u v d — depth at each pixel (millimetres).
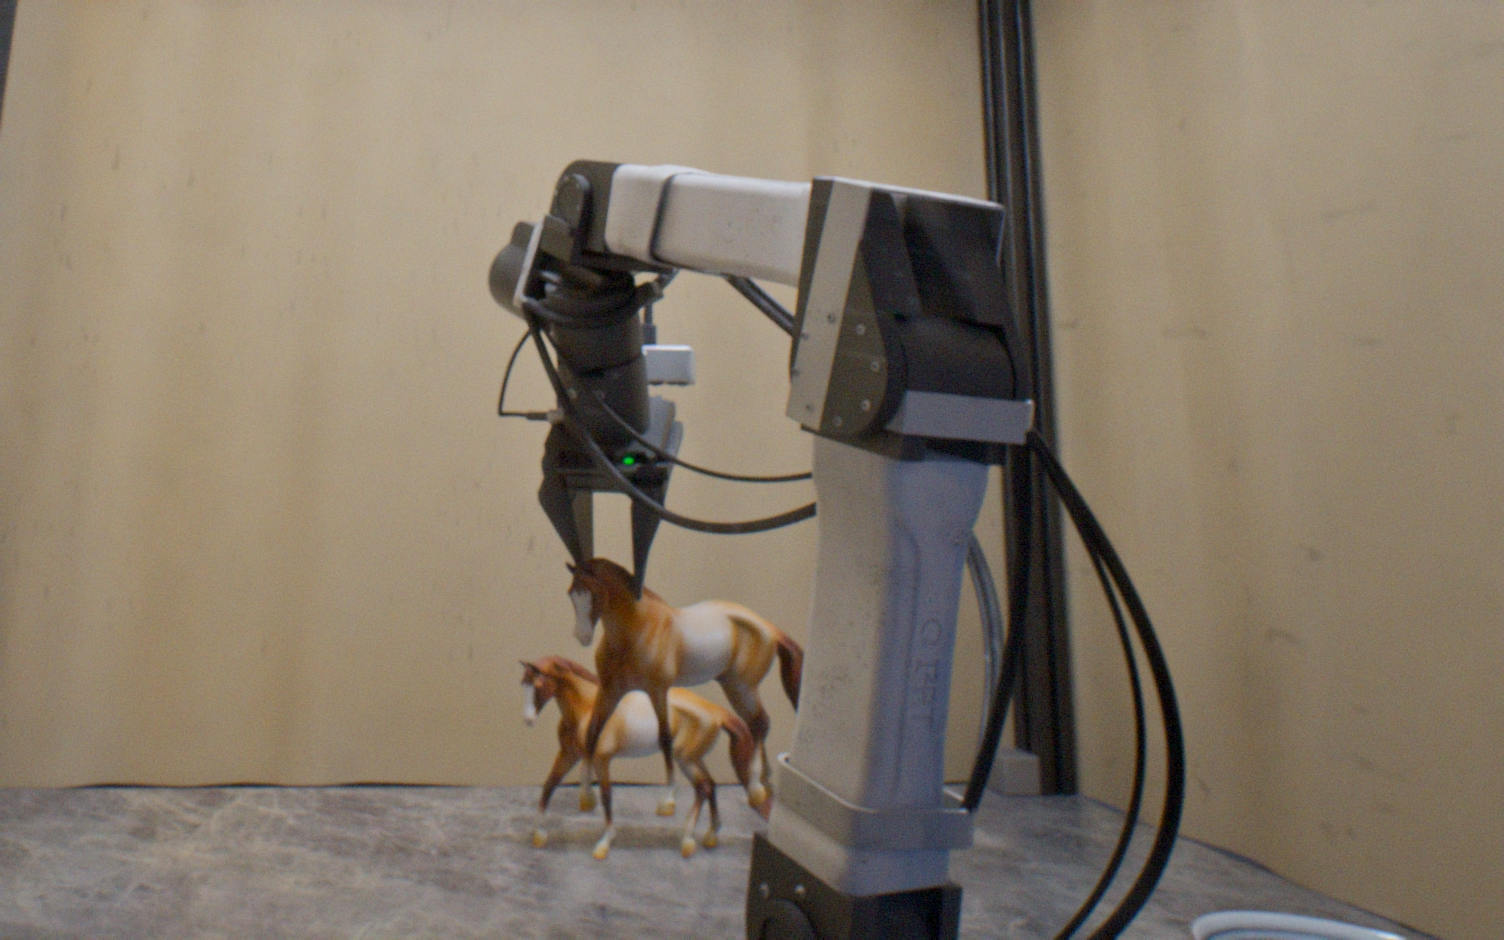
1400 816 1043
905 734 597
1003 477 1436
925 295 662
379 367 1324
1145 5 1397
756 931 612
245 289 1307
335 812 1142
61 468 1225
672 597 1332
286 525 1271
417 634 1275
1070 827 1229
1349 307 1135
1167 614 1272
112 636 1212
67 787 1278
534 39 1436
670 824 1165
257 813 1127
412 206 1372
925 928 601
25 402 1236
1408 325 1085
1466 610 1014
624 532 1347
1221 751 1209
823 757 615
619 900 978
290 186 1347
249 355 1294
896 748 597
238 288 1305
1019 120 1516
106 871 974
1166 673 579
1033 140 1504
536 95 1421
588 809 826
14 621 1188
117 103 1316
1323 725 1106
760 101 1490
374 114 1378
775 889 617
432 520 1302
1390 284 1104
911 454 598
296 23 1385
